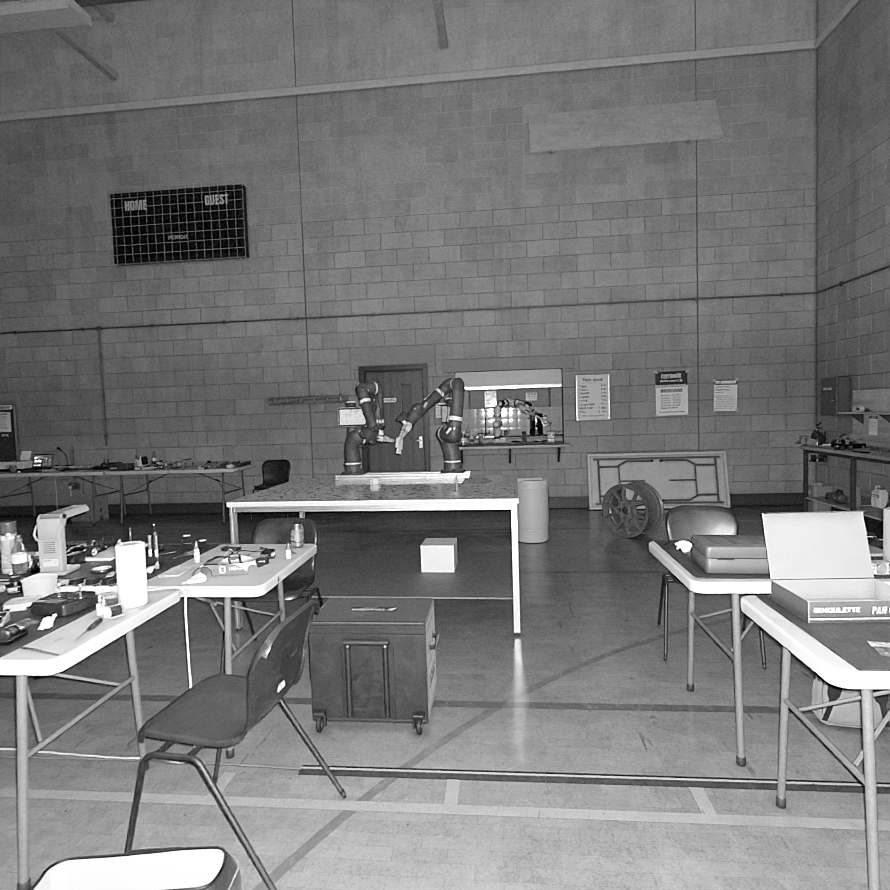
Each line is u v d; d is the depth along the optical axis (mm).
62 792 2257
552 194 7945
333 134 8195
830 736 2466
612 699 2834
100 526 7917
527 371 8270
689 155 7742
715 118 7422
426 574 4271
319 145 8223
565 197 7930
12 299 8818
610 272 7927
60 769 2408
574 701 2827
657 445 7996
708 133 7343
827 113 7318
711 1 7607
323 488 4383
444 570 4314
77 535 7343
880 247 6381
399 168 8130
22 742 1785
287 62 8201
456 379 4619
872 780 1531
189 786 2270
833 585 1983
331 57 8136
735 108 7652
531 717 2694
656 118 7525
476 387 8351
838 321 7203
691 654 2866
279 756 2450
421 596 3770
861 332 6753
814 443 6849
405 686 2596
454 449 4790
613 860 1834
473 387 8356
